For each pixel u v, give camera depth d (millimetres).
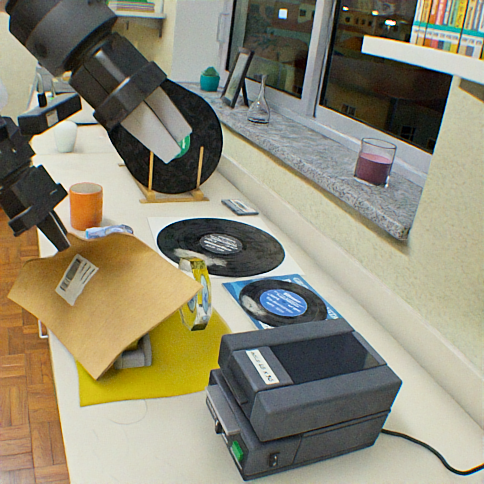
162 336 797
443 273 757
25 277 789
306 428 532
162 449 593
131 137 1263
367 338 846
